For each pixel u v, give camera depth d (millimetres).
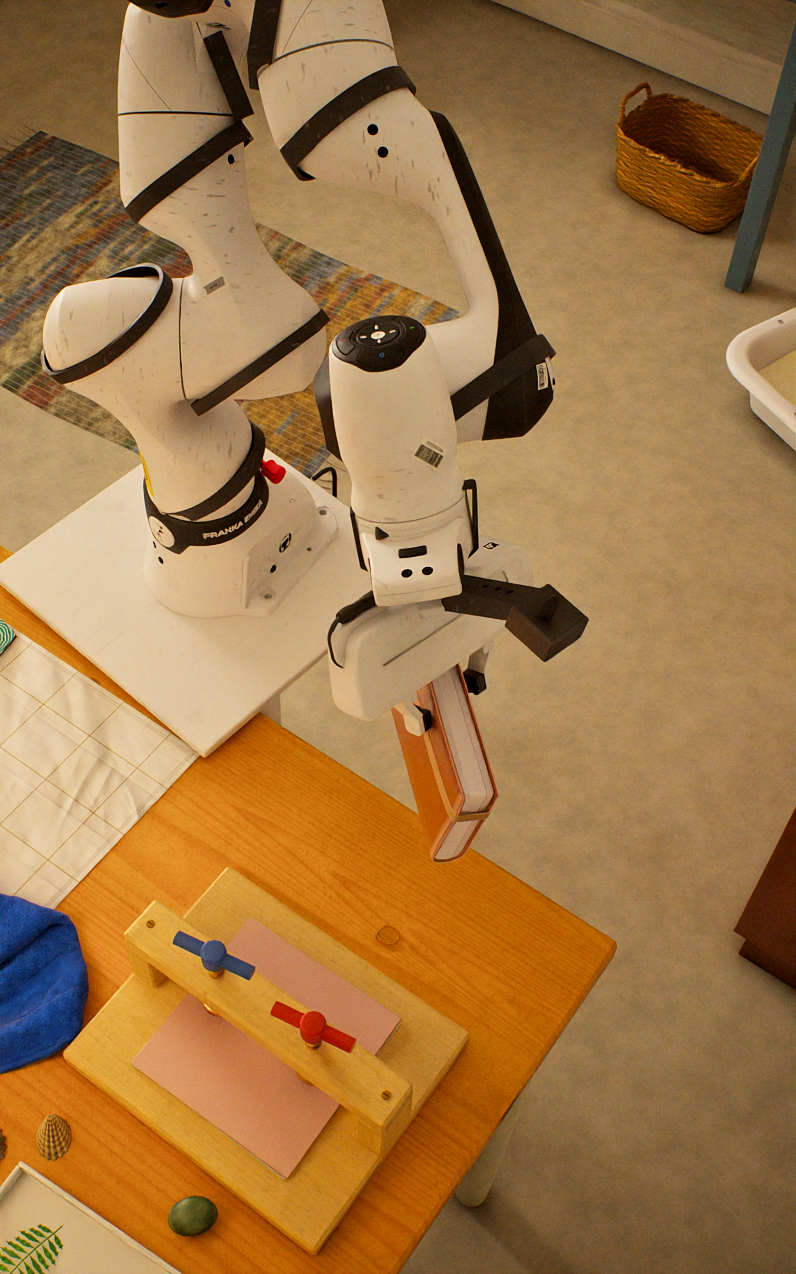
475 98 3492
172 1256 1224
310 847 1453
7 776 1489
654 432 2858
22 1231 1224
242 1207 1249
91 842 1448
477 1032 1345
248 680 1544
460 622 1174
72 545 1645
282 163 3324
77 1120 1288
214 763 1506
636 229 3221
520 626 1066
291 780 1497
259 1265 1222
